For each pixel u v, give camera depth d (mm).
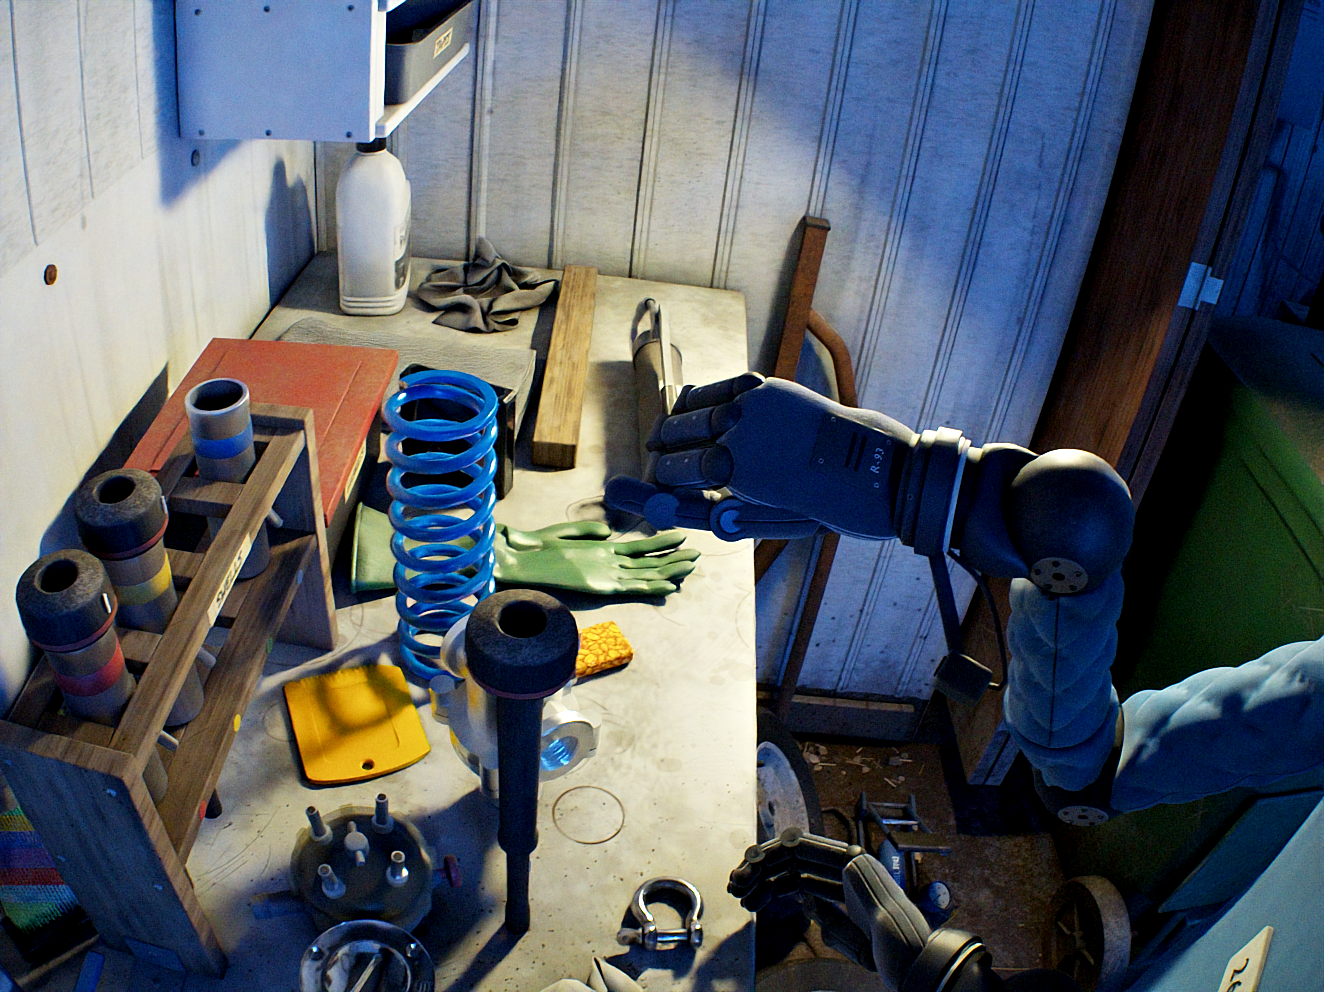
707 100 1344
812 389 1613
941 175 1381
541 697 502
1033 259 1444
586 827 765
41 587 473
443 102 1365
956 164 1368
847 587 1855
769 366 1594
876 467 509
